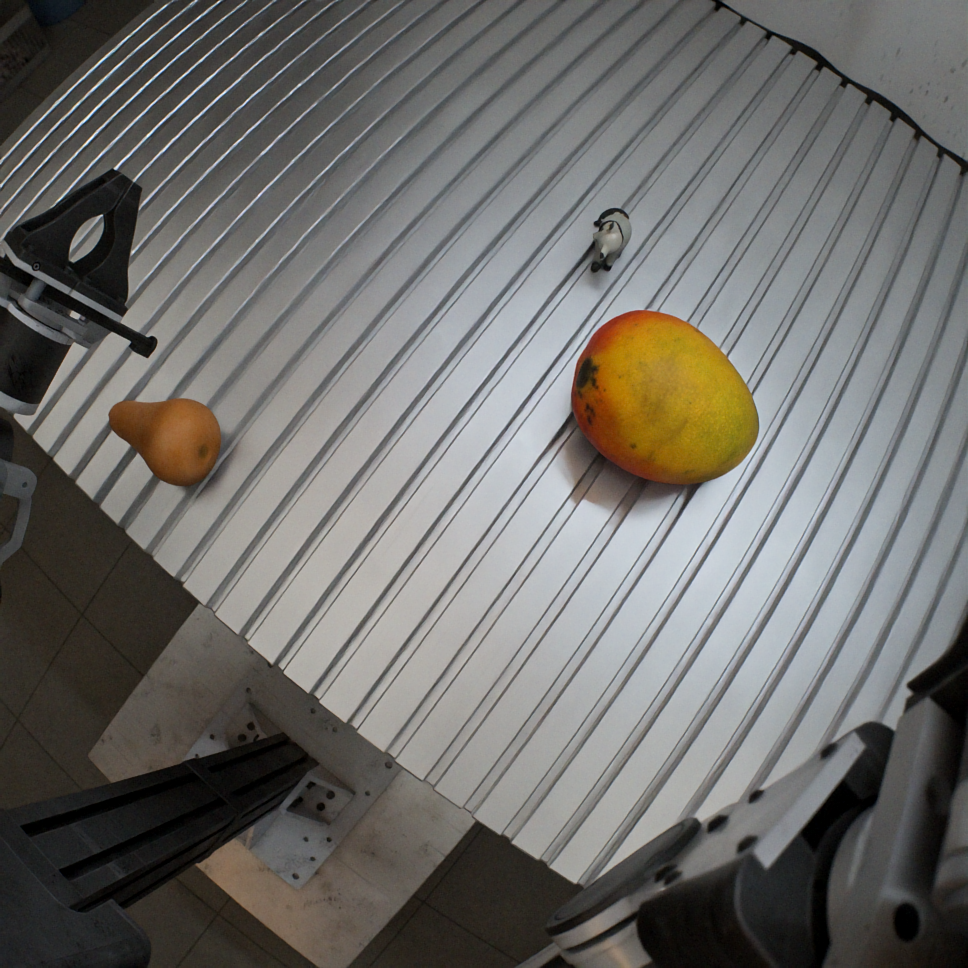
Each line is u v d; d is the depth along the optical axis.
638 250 0.624
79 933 0.209
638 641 0.544
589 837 0.508
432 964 1.192
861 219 0.640
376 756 0.835
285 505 0.578
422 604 0.549
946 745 0.123
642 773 0.520
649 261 0.620
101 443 0.589
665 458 0.490
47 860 0.270
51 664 1.313
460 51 0.690
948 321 0.615
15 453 1.419
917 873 0.101
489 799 0.515
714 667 0.539
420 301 0.607
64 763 1.265
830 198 0.644
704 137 0.657
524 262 0.617
